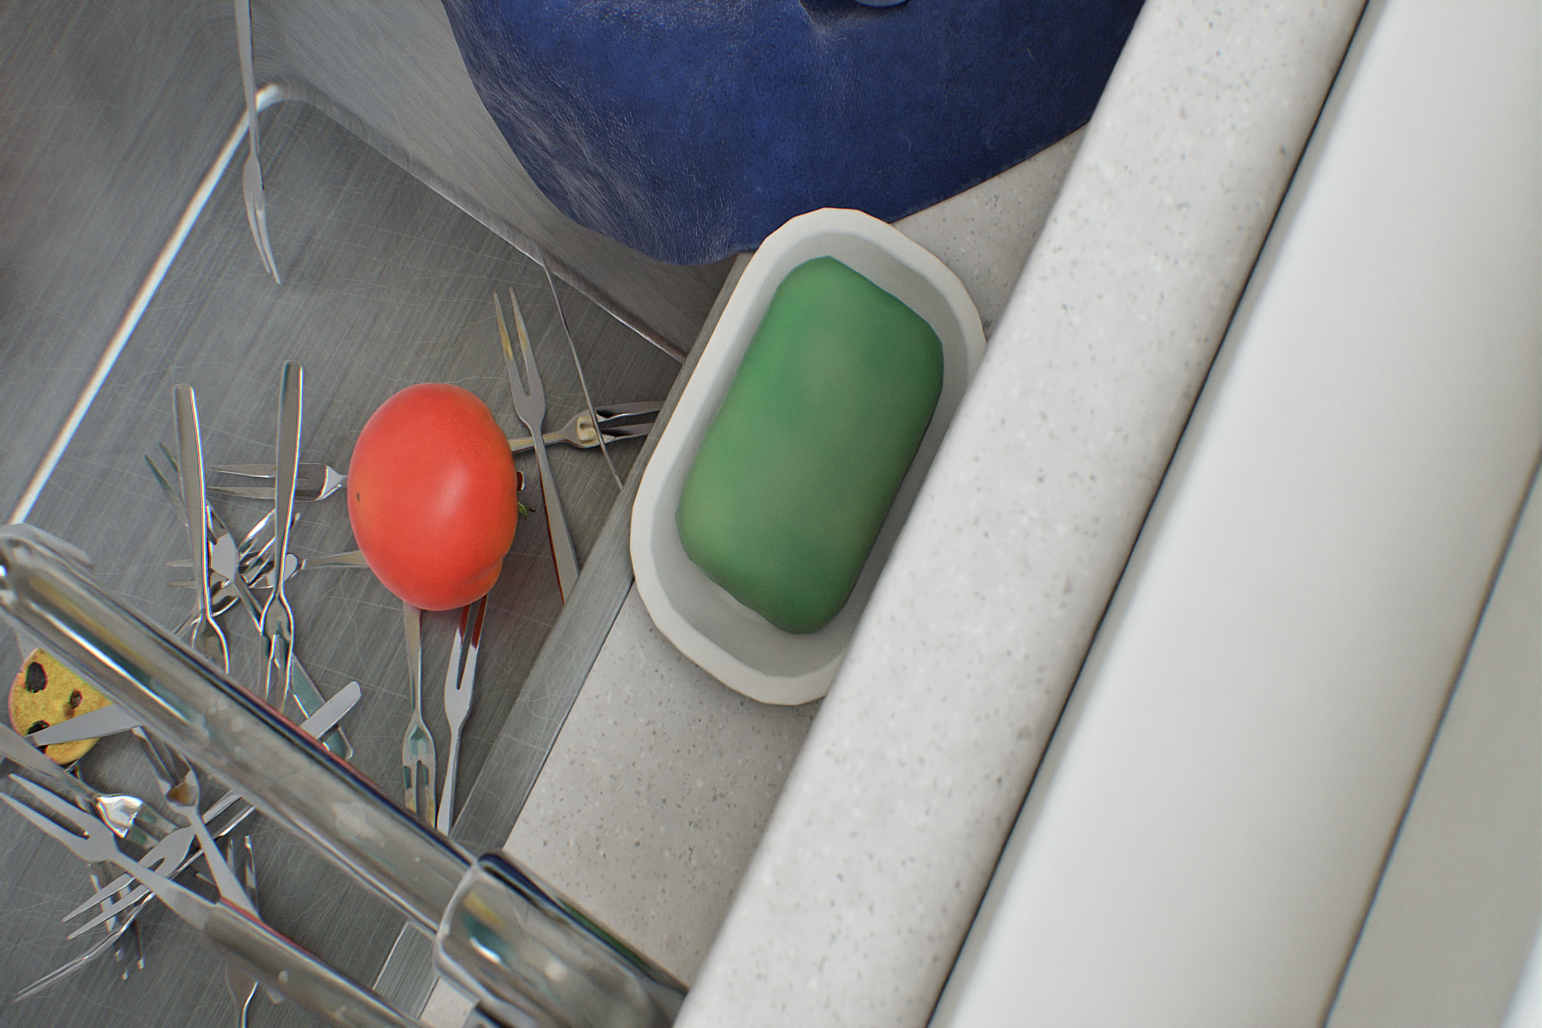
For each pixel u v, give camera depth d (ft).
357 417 2.241
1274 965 0.799
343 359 2.257
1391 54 0.894
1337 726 0.822
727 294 1.513
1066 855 0.809
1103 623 0.904
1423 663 0.829
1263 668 0.828
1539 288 0.869
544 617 2.189
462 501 1.964
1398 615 0.834
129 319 2.261
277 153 2.315
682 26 1.537
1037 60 1.557
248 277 2.279
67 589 1.070
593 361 2.259
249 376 2.251
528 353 2.255
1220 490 0.846
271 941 1.042
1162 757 0.818
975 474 0.921
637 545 1.426
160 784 2.121
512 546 2.207
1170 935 0.801
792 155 1.521
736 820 1.426
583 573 1.461
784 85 1.501
